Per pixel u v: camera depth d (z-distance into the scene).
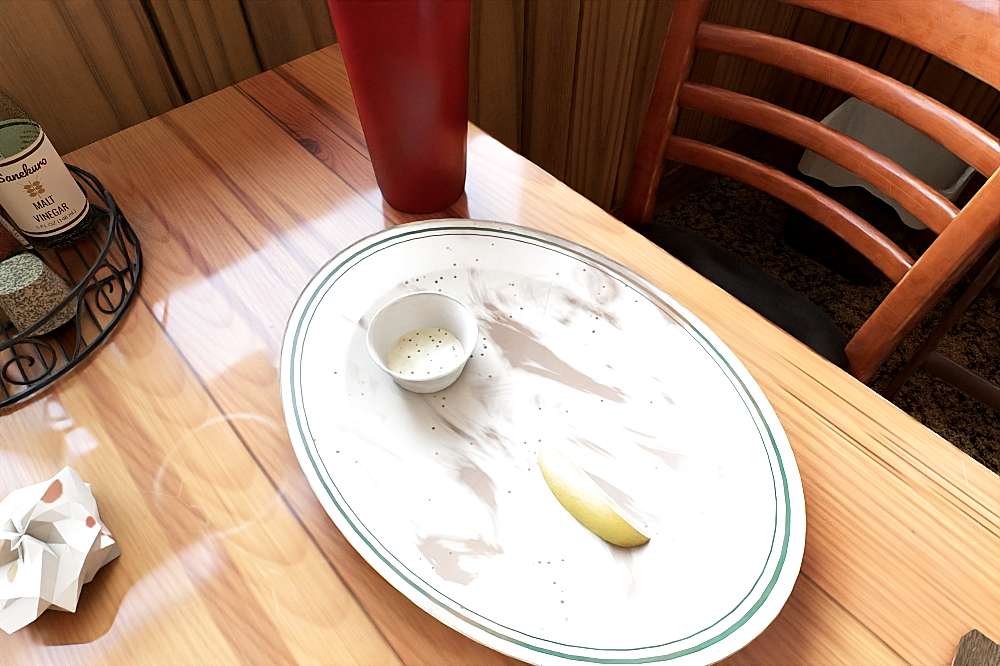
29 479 0.341
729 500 0.310
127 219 0.471
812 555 0.311
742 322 0.404
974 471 0.338
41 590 0.274
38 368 0.387
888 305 0.678
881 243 0.685
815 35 1.444
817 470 0.340
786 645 0.286
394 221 0.466
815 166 1.311
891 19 0.620
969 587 0.300
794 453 0.346
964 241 0.599
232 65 0.665
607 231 0.457
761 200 1.616
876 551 0.312
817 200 0.732
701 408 0.343
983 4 0.560
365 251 0.412
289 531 0.322
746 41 0.707
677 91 0.757
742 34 0.705
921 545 0.314
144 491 0.336
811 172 1.326
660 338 0.372
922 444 0.349
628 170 1.362
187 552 0.315
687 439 0.338
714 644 0.264
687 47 0.725
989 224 0.578
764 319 0.406
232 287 0.427
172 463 0.346
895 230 1.277
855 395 0.369
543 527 0.314
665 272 0.431
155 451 0.351
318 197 0.484
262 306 0.416
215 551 0.316
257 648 0.288
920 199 0.640
